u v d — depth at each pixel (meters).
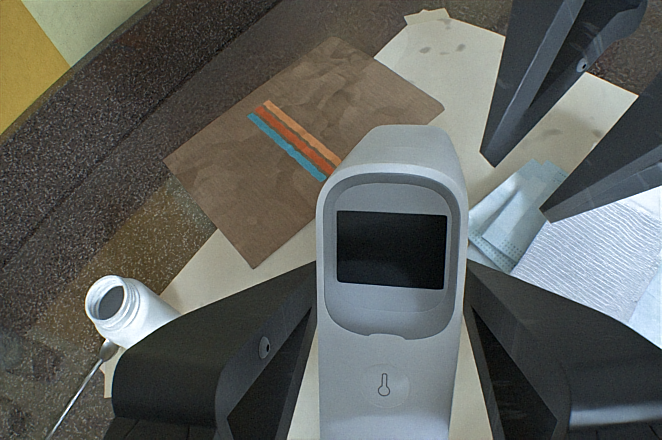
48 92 0.414
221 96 0.503
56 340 0.399
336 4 0.546
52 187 0.462
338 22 0.528
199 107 0.502
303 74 0.492
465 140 0.419
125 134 0.506
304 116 0.463
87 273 0.427
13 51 0.372
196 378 0.074
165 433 0.072
